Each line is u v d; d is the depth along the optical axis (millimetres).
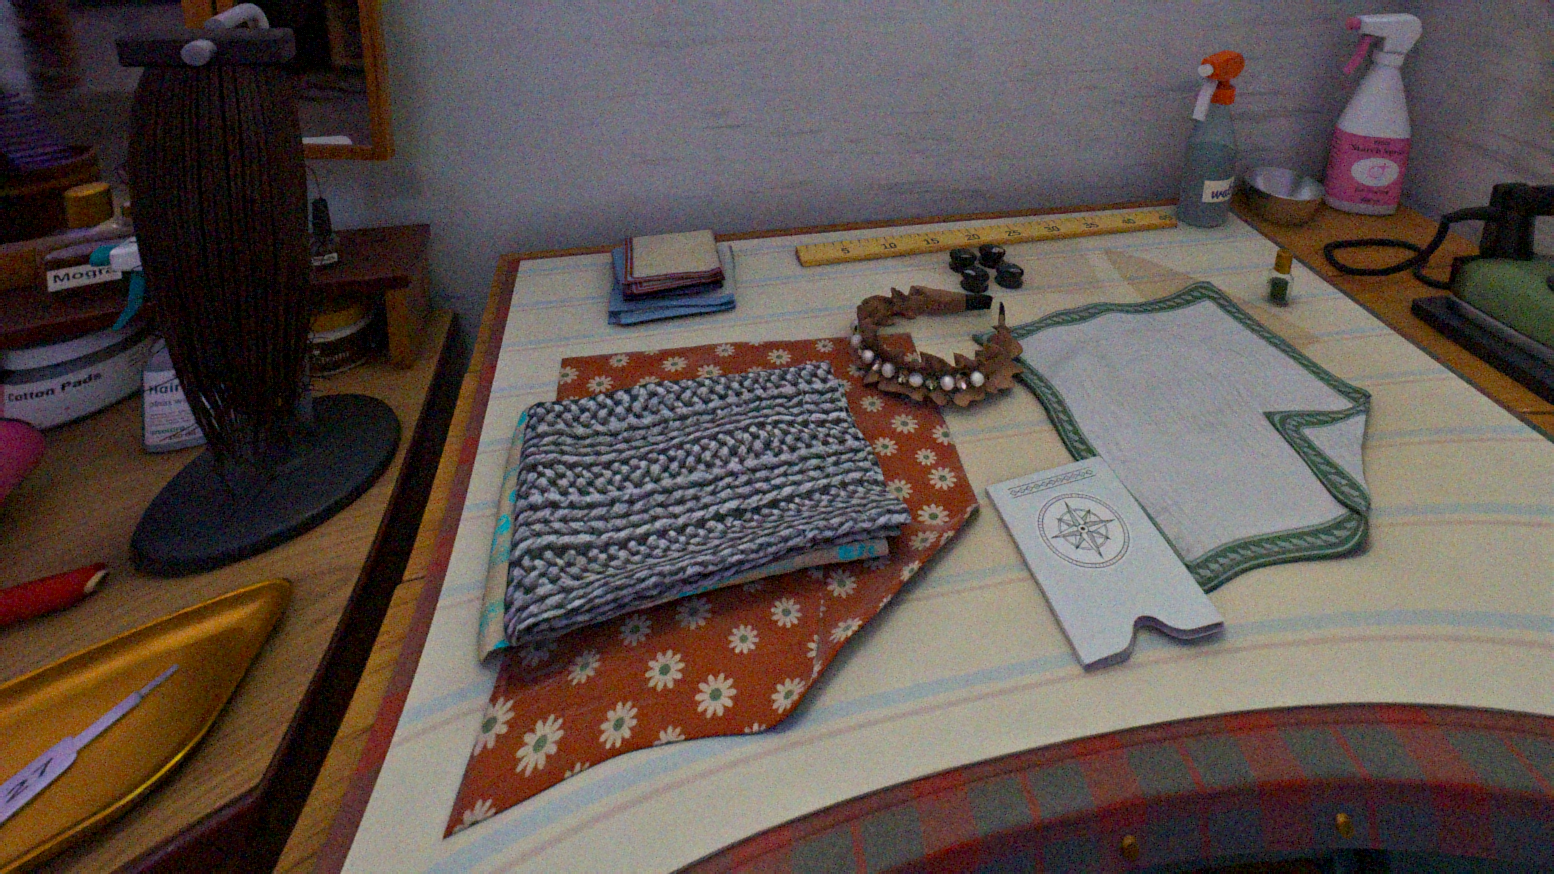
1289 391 766
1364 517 626
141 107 598
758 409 677
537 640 525
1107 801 474
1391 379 793
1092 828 472
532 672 510
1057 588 563
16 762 594
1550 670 578
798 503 595
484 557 577
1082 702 507
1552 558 645
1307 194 1124
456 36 898
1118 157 1131
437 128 916
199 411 653
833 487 610
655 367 760
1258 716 517
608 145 964
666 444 641
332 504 692
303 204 630
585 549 554
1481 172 1081
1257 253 998
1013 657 526
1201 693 520
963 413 723
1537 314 829
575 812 459
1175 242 1014
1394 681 547
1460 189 1108
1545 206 848
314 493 697
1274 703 522
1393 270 923
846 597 553
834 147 1031
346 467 718
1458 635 580
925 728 489
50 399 796
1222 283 934
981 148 1079
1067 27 1066
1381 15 1089
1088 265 956
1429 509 660
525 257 944
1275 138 1183
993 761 480
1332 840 507
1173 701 514
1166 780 484
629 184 981
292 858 474
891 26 1010
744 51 975
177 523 686
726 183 1009
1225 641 548
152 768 572
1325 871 593
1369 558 614
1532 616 604
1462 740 534
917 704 499
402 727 495
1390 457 703
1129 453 681
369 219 923
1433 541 636
